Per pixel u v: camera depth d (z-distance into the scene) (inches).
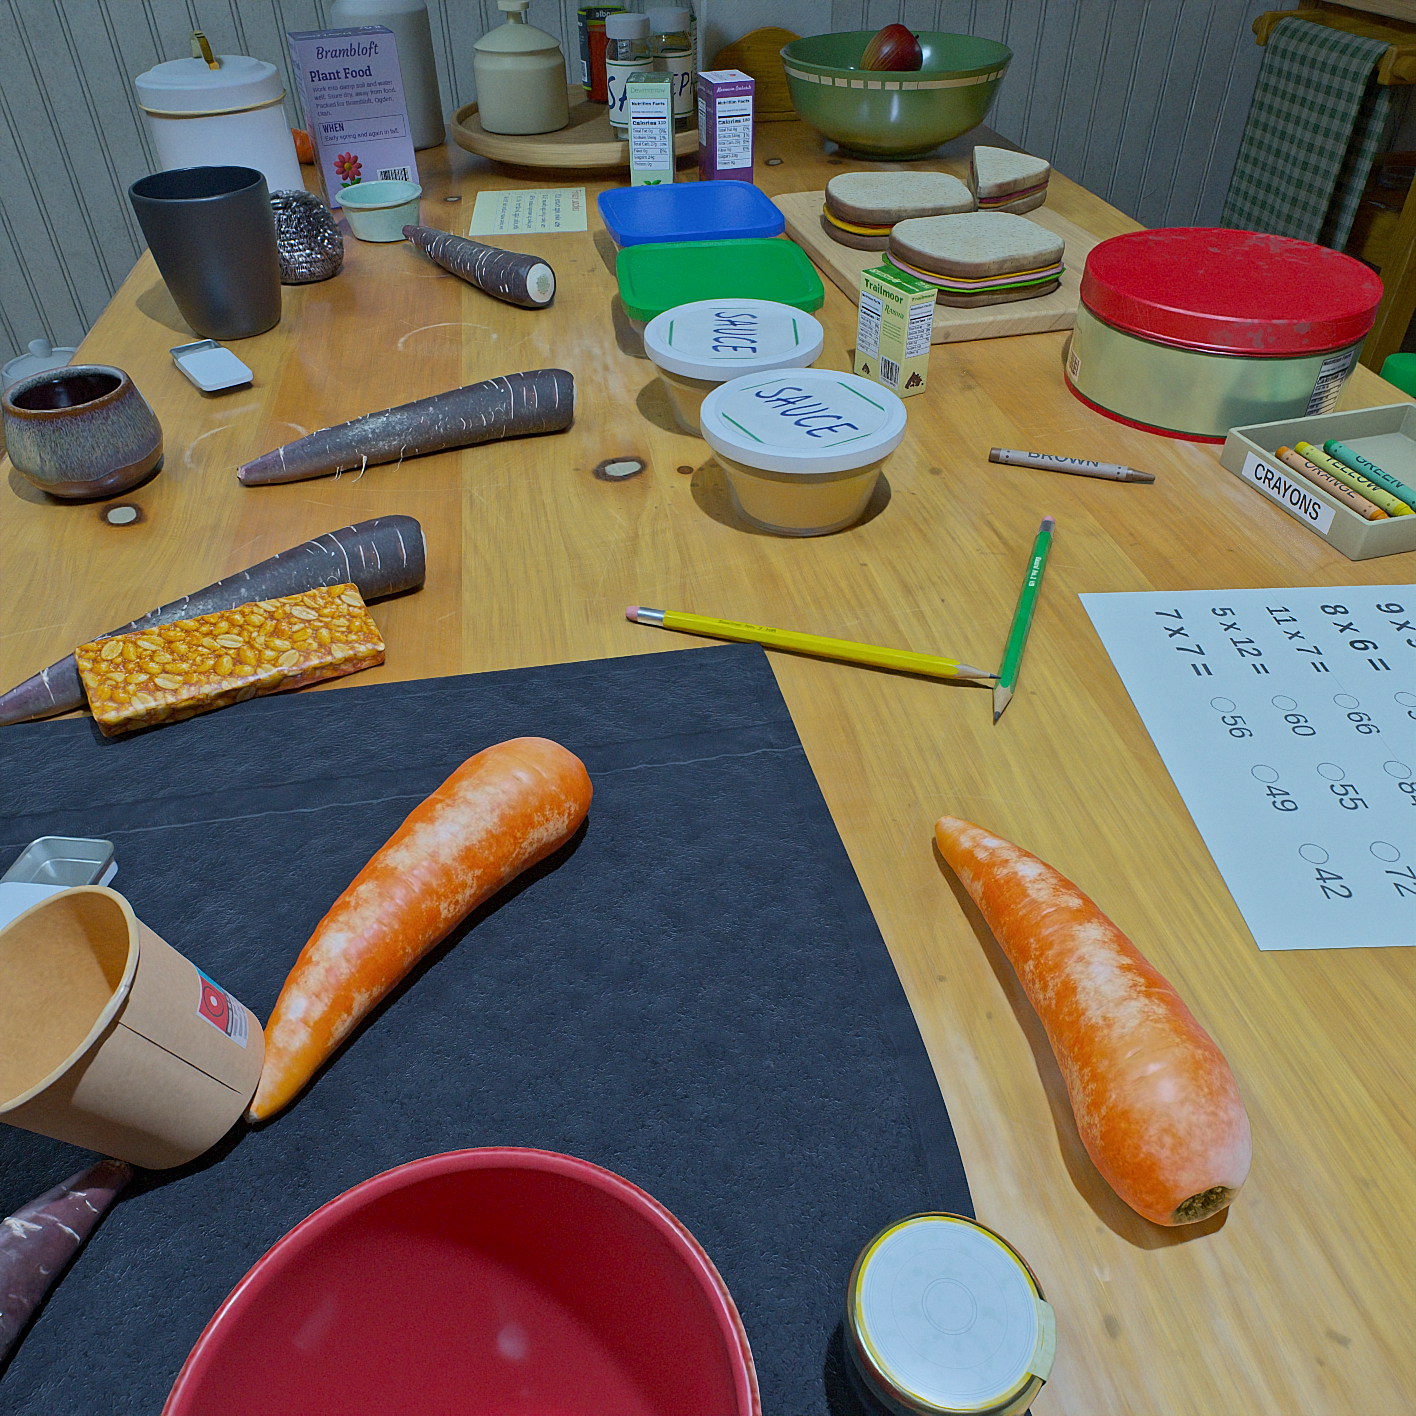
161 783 17.47
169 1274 11.67
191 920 15.34
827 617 21.05
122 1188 12.21
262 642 19.21
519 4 43.90
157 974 11.46
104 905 12.12
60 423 23.47
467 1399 9.86
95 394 25.73
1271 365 25.06
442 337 32.08
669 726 18.40
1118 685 19.36
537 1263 9.51
